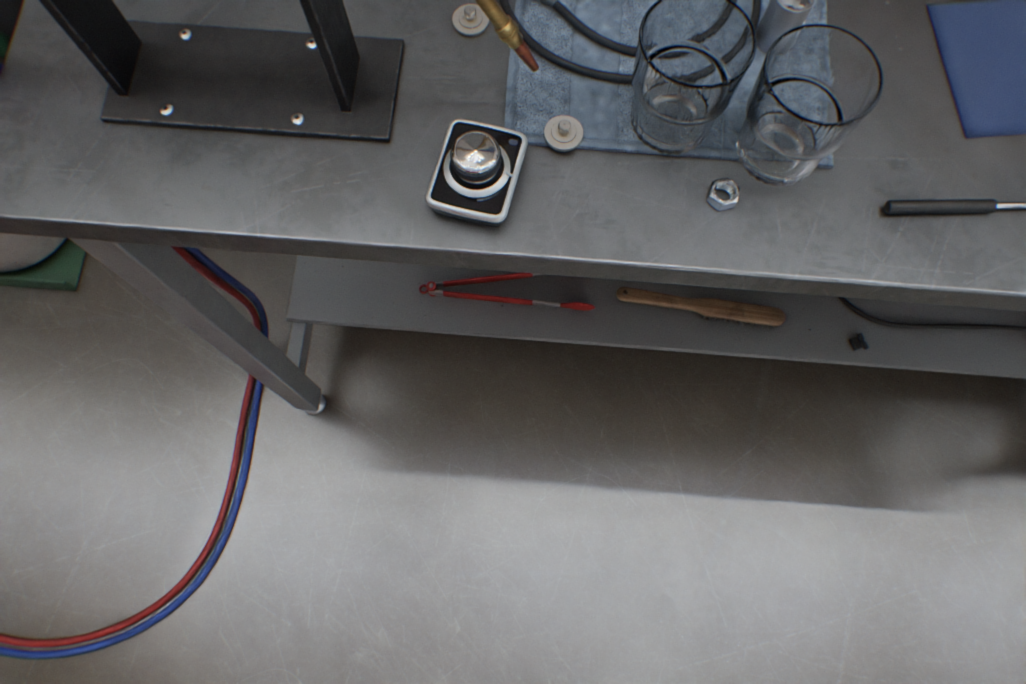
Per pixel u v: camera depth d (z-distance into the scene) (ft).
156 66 1.849
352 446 4.247
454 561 4.077
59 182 1.779
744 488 4.207
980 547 4.130
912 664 3.956
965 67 1.891
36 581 4.020
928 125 1.851
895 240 1.762
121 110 1.813
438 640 3.963
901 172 1.813
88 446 4.227
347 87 1.767
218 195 1.774
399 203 1.773
